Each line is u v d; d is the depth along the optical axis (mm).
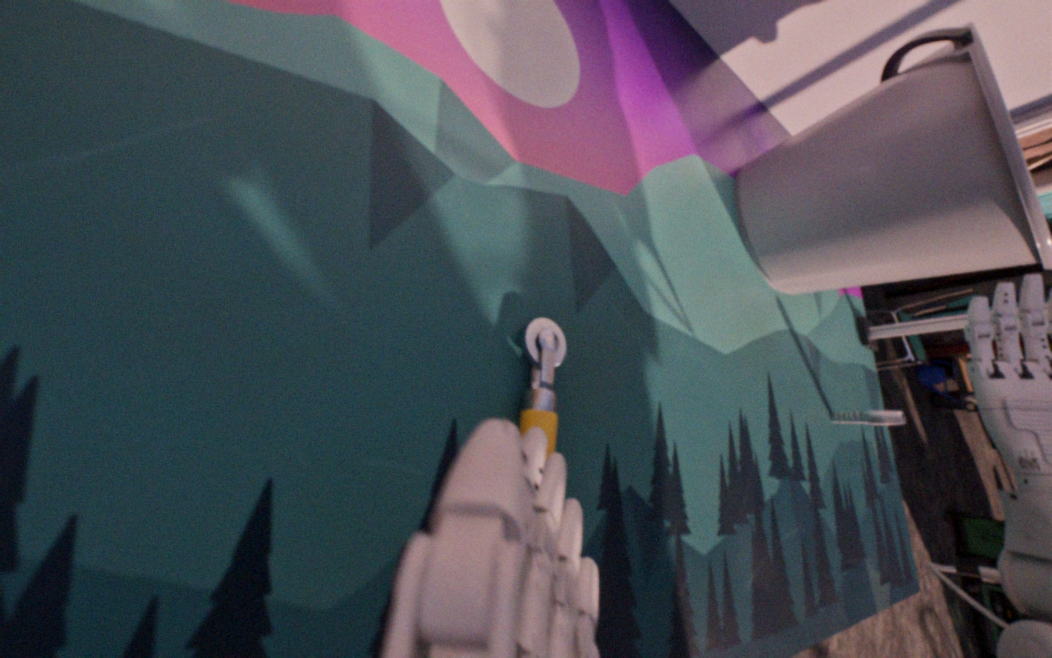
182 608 163
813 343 633
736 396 458
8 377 148
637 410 352
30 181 162
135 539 159
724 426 430
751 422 466
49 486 149
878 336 781
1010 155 347
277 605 180
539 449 153
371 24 273
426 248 262
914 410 3939
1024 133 708
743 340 496
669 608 325
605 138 410
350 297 227
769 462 471
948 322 706
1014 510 341
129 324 171
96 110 179
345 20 262
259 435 189
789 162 506
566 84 389
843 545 544
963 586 3652
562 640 123
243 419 187
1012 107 694
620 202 402
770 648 396
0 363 148
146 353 172
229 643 169
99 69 182
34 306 156
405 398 234
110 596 152
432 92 291
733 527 401
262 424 191
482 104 318
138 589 157
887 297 4169
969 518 3750
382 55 273
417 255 257
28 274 157
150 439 167
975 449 5424
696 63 588
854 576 544
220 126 206
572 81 396
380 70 270
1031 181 345
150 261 179
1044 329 359
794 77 673
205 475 175
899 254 447
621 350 356
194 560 168
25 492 145
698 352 430
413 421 234
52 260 161
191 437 175
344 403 214
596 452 313
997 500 5601
